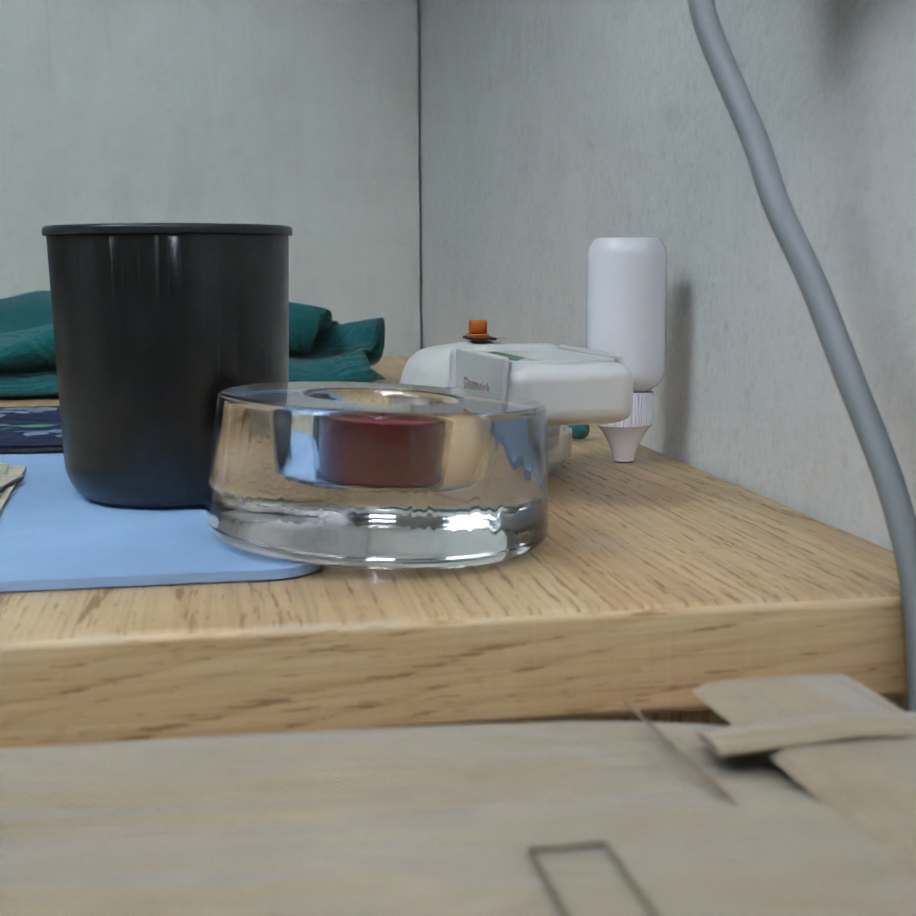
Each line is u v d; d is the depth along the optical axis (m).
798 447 0.444
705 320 0.525
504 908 0.167
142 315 0.408
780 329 0.455
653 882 0.173
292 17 1.197
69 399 0.427
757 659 0.322
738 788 0.210
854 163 0.399
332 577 0.346
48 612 0.313
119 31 1.174
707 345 0.524
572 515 0.430
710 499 0.458
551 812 0.200
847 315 0.406
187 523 0.404
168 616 0.309
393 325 1.256
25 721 0.294
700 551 0.375
